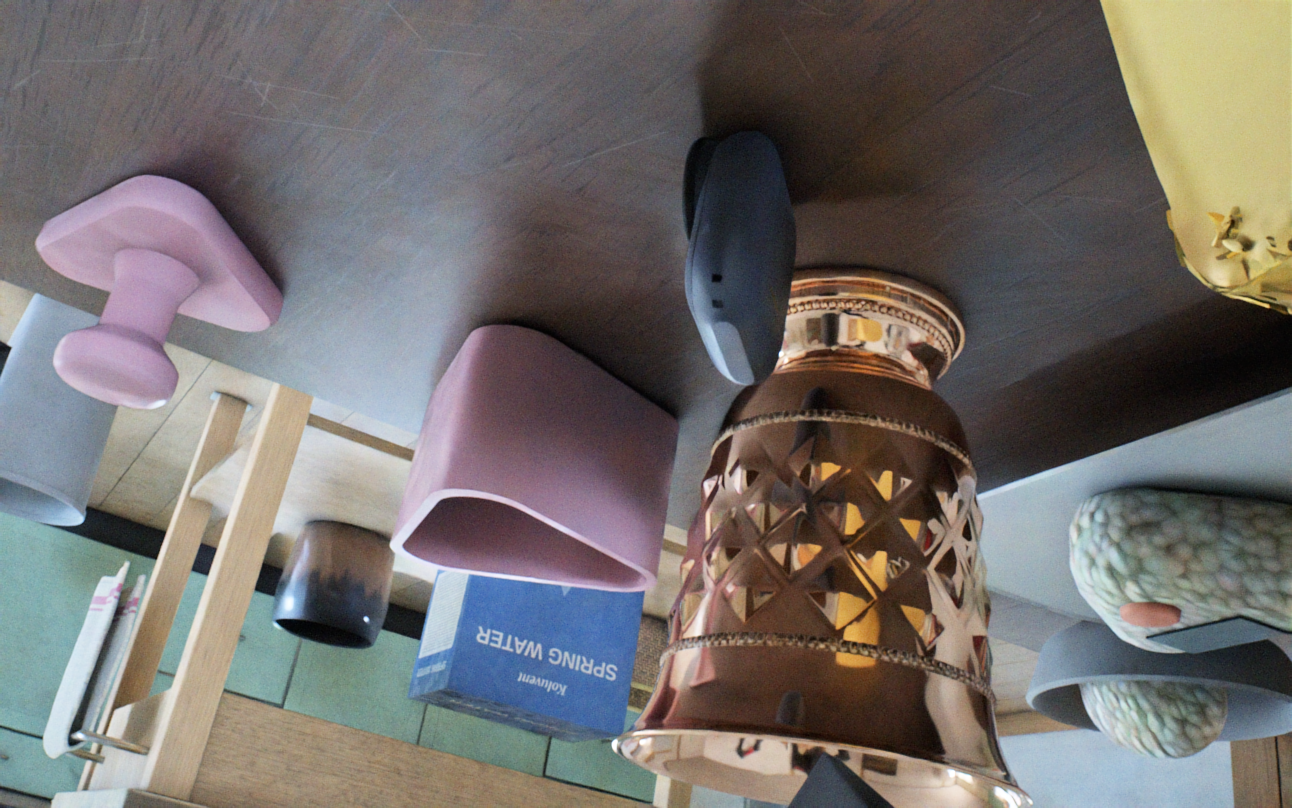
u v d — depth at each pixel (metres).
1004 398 0.342
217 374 2.502
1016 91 0.234
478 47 0.251
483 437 0.332
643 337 0.348
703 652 0.252
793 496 0.263
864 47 0.231
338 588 2.333
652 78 0.250
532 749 3.908
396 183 0.301
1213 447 0.326
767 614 0.248
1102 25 0.215
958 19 0.220
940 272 0.292
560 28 0.242
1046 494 0.368
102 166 0.319
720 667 0.246
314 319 0.376
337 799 1.766
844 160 0.262
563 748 3.961
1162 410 0.332
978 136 0.247
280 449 1.933
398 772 1.825
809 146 0.260
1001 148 0.249
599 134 0.269
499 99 0.265
